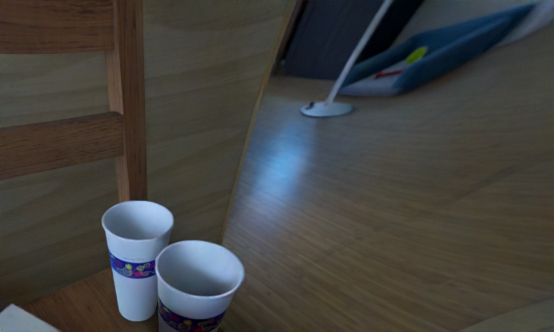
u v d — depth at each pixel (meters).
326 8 3.010
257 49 0.688
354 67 2.716
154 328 0.457
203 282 0.371
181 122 0.688
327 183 1.730
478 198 1.532
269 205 1.576
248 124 0.804
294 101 2.787
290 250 1.313
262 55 0.704
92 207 0.695
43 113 0.528
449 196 1.563
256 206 1.571
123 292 0.422
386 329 1.023
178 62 0.604
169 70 0.603
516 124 1.963
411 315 1.066
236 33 0.640
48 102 0.522
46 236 0.677
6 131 0.346
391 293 1.135
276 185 1.727
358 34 2.882
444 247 1.309
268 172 1.843
